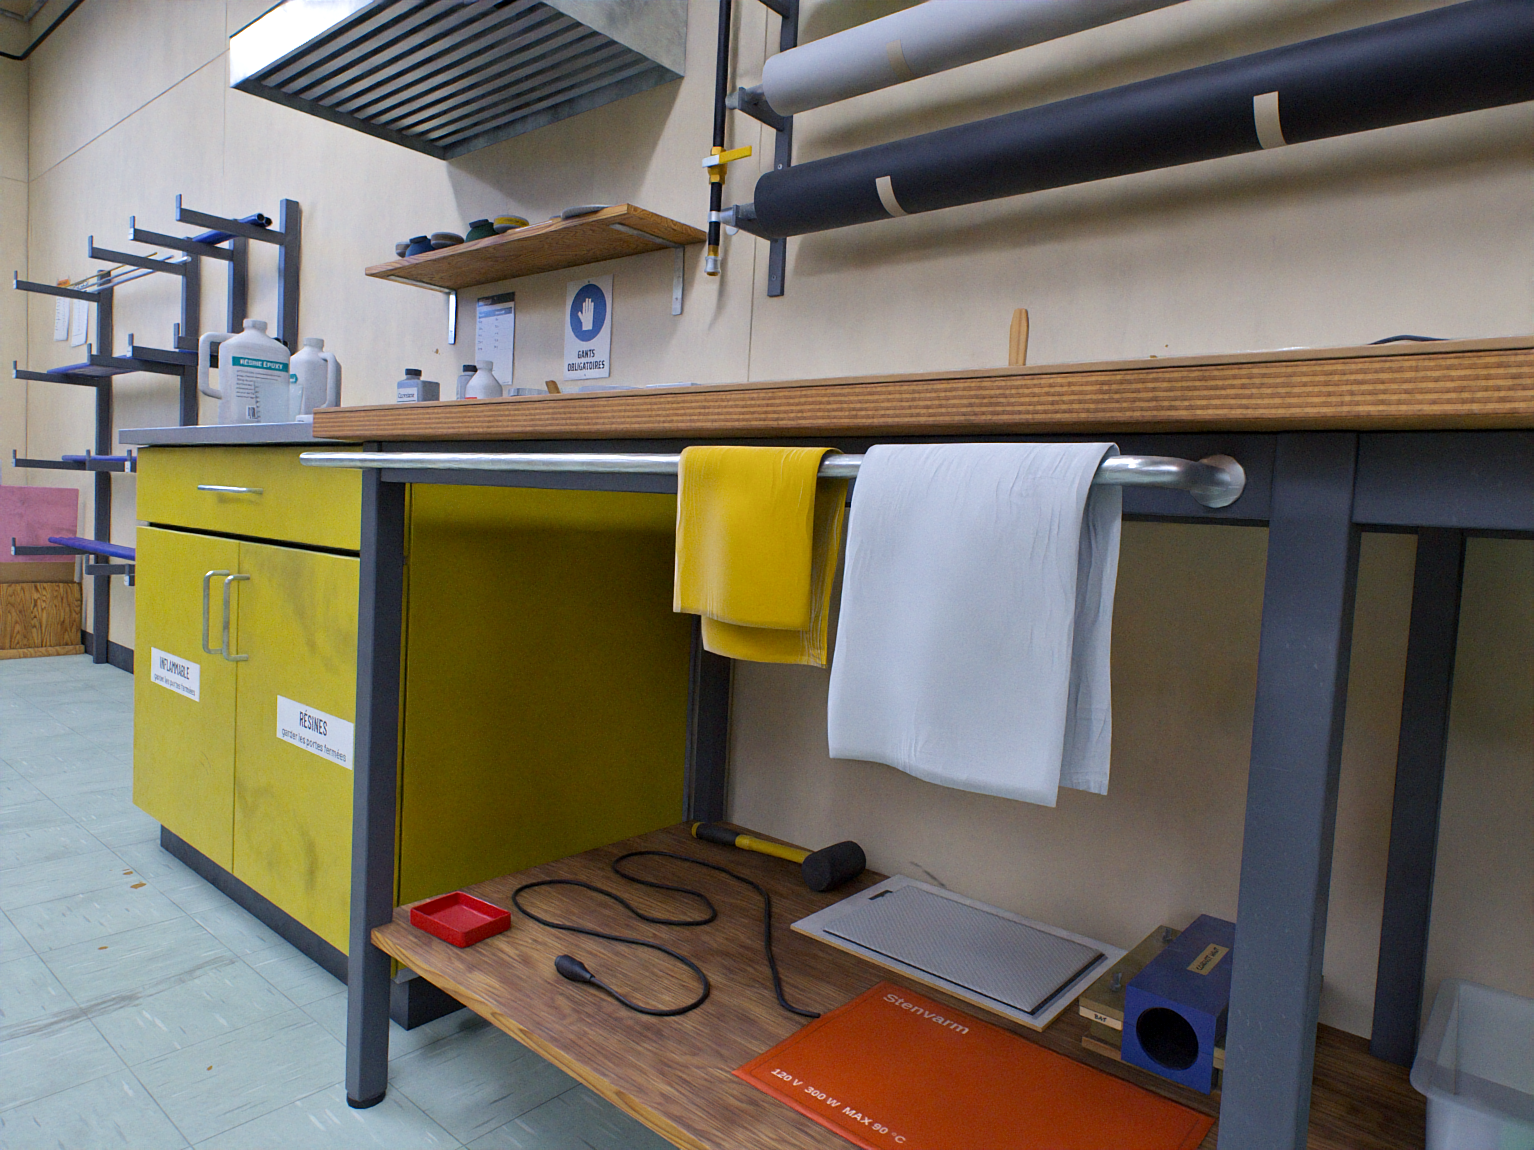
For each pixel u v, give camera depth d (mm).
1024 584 529
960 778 555
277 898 1607
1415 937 1033
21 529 4150
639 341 1935
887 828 1564
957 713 554
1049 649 525
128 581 2957
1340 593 523
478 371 2050
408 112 2298
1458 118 1066
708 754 1712
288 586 1567
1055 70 1365
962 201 1348
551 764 1577
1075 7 1214
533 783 1552
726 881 1458
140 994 1500
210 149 3345
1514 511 478
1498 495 482
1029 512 526
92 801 2373
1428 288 1085
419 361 2475
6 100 4775
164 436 1840
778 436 783
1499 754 1049
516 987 1110
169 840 2071
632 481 898
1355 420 480
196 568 1822
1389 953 1049
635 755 1718
